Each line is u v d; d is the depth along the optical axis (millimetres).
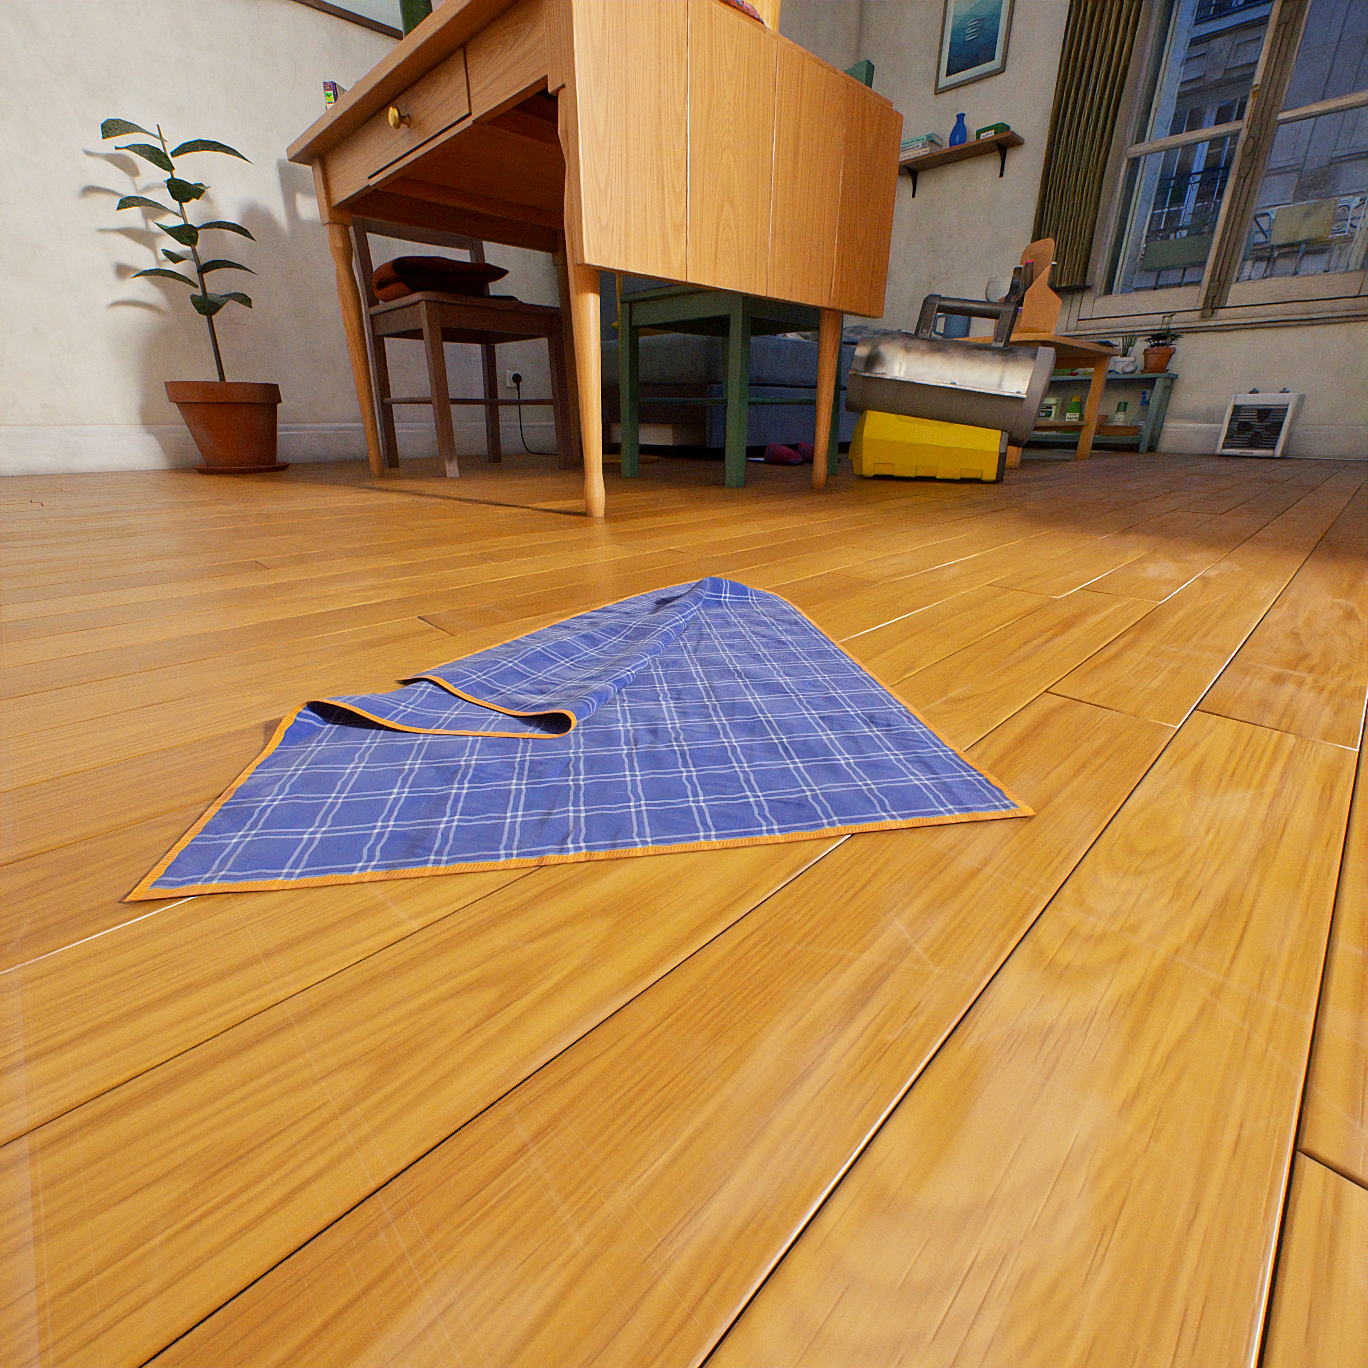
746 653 499
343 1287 138
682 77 945
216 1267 141
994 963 220
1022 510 1248
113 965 218
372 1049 190
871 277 1367
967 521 1118
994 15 3157
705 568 775
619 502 1336
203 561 801
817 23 3396
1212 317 2890
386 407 2049
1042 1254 144
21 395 1816
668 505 1295
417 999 206
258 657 491
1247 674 465
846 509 1252
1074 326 3261
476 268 1867
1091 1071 184
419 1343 130
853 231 1290
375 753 351
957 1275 140
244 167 2009
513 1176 158
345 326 1672
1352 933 233
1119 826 294
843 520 1123
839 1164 161
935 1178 158
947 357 1645
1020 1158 163
